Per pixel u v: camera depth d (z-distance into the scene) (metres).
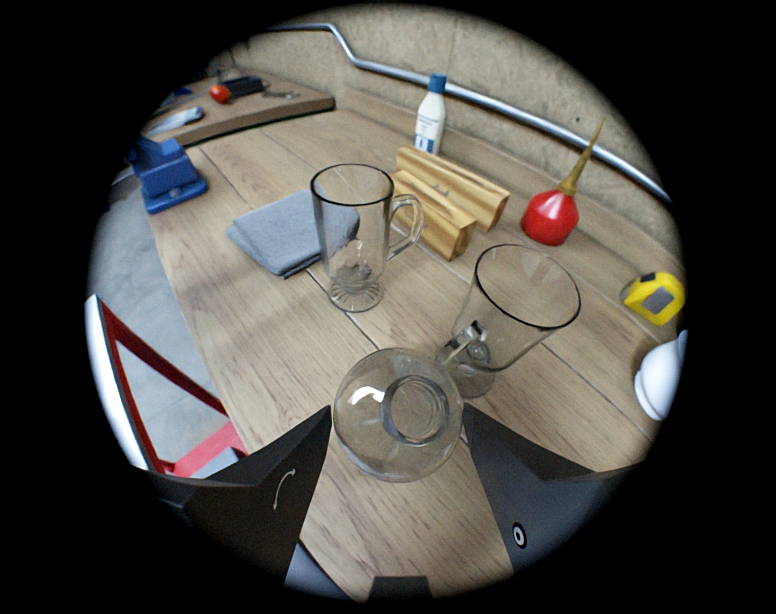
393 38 0.570
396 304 0.337
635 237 0.408
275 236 0.382
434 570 0.179
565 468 0.063
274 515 0.067
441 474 0.225
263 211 0.416
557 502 0.053
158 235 0.385
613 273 0.413
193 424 1.004
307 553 0.580
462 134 0.569
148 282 1.424
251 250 0.365
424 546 0.190
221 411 0.746
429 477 0.223
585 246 0.451
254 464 0.070
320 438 0.100
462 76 0.513
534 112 0.452
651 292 0.329
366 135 0.666
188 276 0.339
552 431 0.253
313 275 0.357
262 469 0.068
